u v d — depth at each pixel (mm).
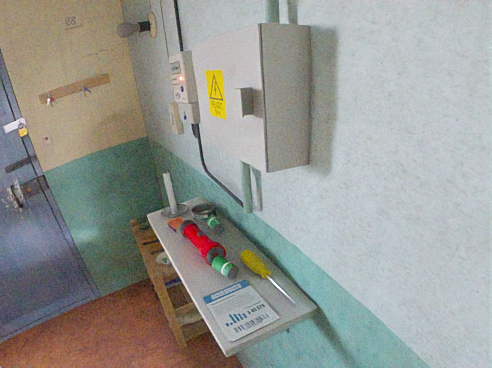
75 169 1435
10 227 1410
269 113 341
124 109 1357
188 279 671
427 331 354
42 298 1813
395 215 328
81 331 1850
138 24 683
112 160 1520
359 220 389
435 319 335
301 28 272
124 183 1651
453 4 137
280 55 290
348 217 407
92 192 1580
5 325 1755
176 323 1555
